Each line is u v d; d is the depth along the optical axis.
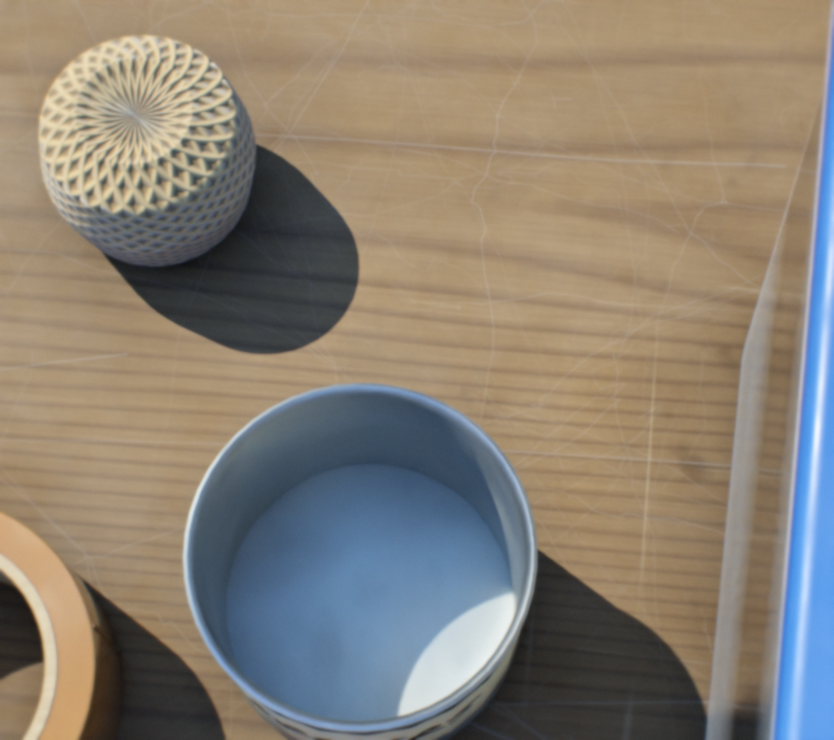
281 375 0.570
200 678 0.540
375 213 0.588
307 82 0.604
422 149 0.595
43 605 0.498
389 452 0.540
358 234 0.586
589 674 0.539
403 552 0.548
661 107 0.600
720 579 0.548
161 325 0.576
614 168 0.593
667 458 0.561
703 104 0.600
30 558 0.503
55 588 0.500
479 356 0.572
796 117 0.598
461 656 0.537
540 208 0.588
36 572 0.502
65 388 0.569
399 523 0.551
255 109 0.600
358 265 0.582
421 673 0.536
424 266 0.582
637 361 0.571
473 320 0.576
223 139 0.538
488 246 0.584
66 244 0.585
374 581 0.545
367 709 0.532
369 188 0.591
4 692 0.539
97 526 0.555
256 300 0.579
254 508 0.538
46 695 0.490
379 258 0.583
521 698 0.537
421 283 0.580
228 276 0.581
